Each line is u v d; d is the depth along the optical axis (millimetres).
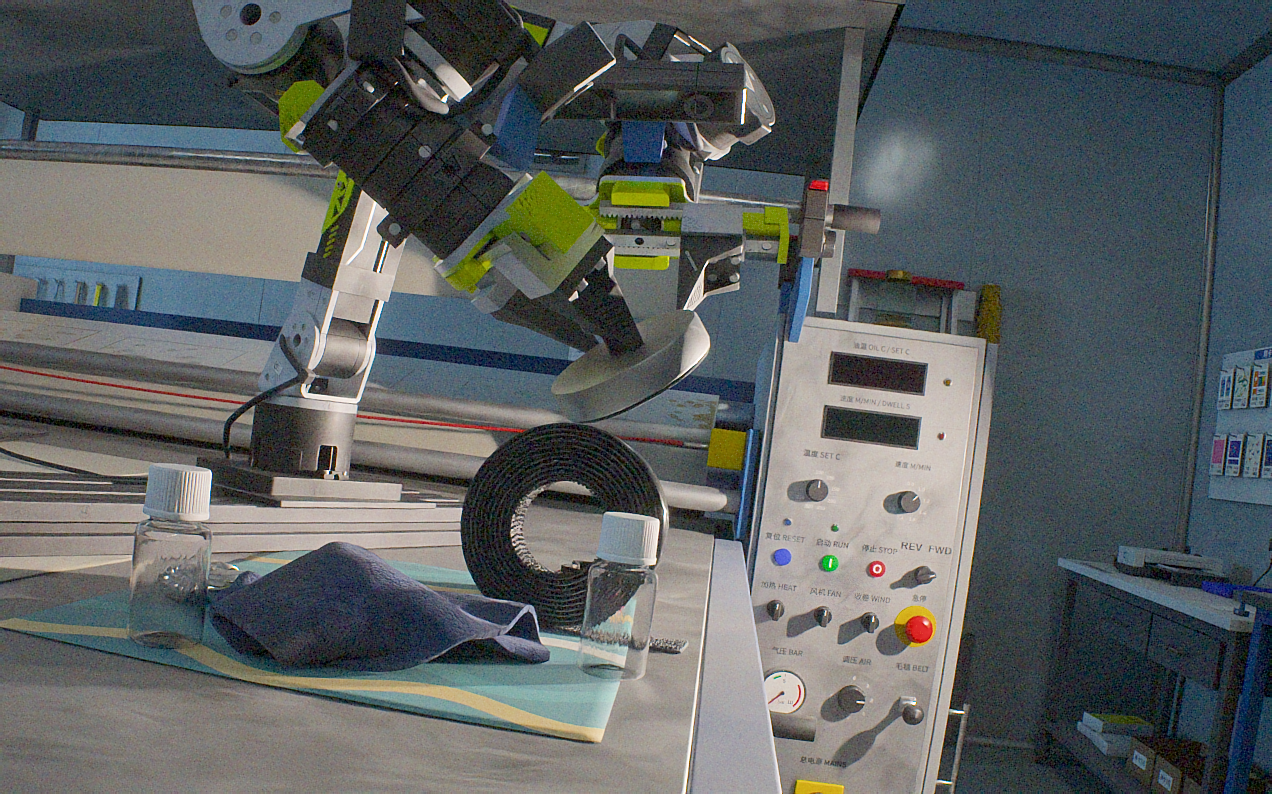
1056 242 3911
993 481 3919
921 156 3983
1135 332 3865
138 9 1732
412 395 1708
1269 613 2206
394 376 2017
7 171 2003
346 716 429
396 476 1827
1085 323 3890
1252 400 3322
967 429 1406
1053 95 3924
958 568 1414
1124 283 3875
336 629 493
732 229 616
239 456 1773
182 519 485
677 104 610
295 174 1394
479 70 503
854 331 1433
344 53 538
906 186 3987
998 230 3940
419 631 514
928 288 3958
